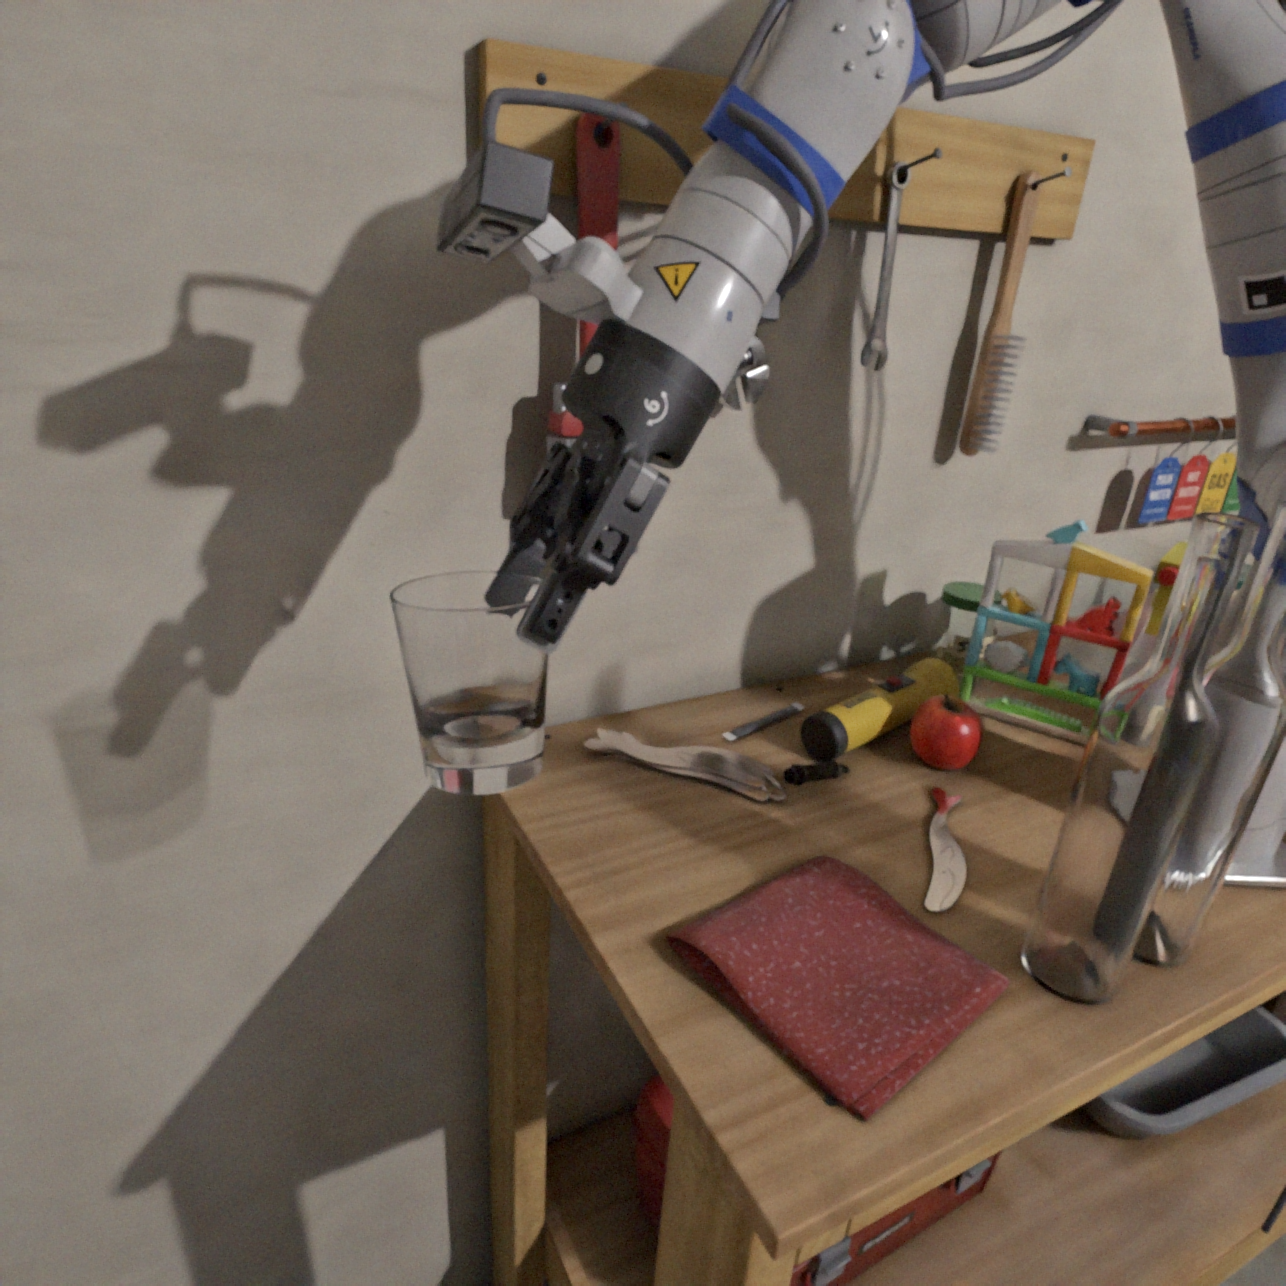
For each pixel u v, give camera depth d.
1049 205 0.861
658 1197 0.976
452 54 0.594
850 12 0.405
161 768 0.698
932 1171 0.473
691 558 0.855
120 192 0.542
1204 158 0.563
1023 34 0.792
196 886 0.753
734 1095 0.492
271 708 0.720
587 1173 1.081
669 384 0.433
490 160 0.357
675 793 0.759
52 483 0.587
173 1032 0.800
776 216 0.433
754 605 0.917
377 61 0.576
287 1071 0.879
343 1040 0.897
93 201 0.538
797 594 0.939
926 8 0.449
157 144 0.541
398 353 0.655
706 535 0.853
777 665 0.968
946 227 0.815
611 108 0.440
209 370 0.602
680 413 0.441
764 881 0.660
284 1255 0.982
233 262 0.584
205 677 0.685
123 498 0.610
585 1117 1.136
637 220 0.698
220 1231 0.924
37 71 0.503
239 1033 0.834
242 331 0.602
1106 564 0.812
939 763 0.805
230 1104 0.863
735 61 0.683
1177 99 0.907
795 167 0.416
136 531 0.622
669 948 0.591
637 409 0.432
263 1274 0.979
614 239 0.654
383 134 0.594
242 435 0.628
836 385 0.852
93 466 0.594
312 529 0.677
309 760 0.754
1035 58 0.808
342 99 0.575
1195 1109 1.112
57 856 0.688
